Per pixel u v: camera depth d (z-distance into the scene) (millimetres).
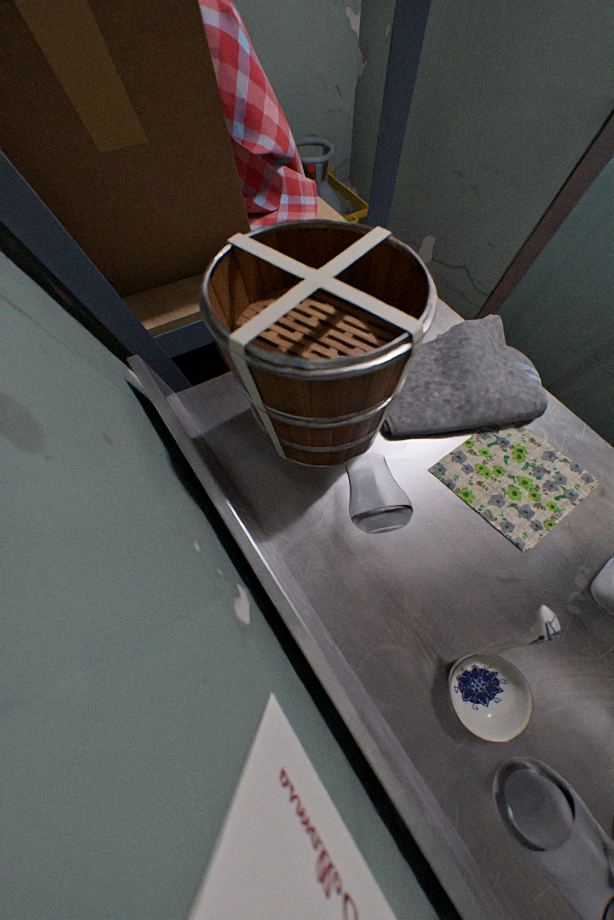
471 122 917
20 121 212
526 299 1060
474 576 301
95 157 244
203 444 312
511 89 803
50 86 206
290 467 340
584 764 248
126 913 57
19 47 188
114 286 335
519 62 763
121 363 346
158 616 120
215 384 380
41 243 227
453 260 1236
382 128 272
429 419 340
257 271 211
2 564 77
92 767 67
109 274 322
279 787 118
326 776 163
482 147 931
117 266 319
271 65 999
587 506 331
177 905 65
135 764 76
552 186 848
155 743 84
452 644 278
